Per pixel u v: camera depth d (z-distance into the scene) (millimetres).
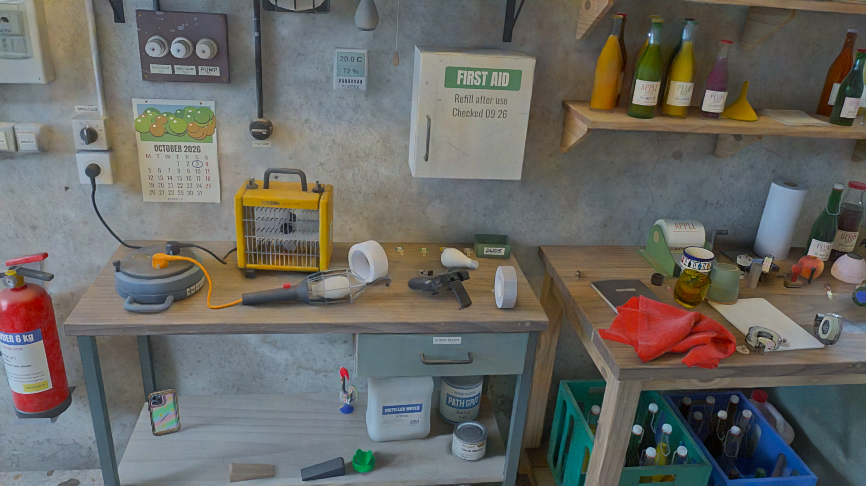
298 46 1723
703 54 1871
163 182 1819
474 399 2049
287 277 1733
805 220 2145
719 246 2143
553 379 2278
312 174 1869
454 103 1697
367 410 2022
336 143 1841
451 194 1948
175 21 1639
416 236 1990
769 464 2022
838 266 1952
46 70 1621
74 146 1753
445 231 1995
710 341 1552
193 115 1755
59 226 1837
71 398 1977
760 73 1916
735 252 2081
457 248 1974
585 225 2048
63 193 1800
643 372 1464
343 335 2099
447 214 1973
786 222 2001
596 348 1659
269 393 2153
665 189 2032
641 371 1463
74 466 2175
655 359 1490
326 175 1876
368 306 1623
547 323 1625
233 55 1711
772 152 2027
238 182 1851
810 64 1924
